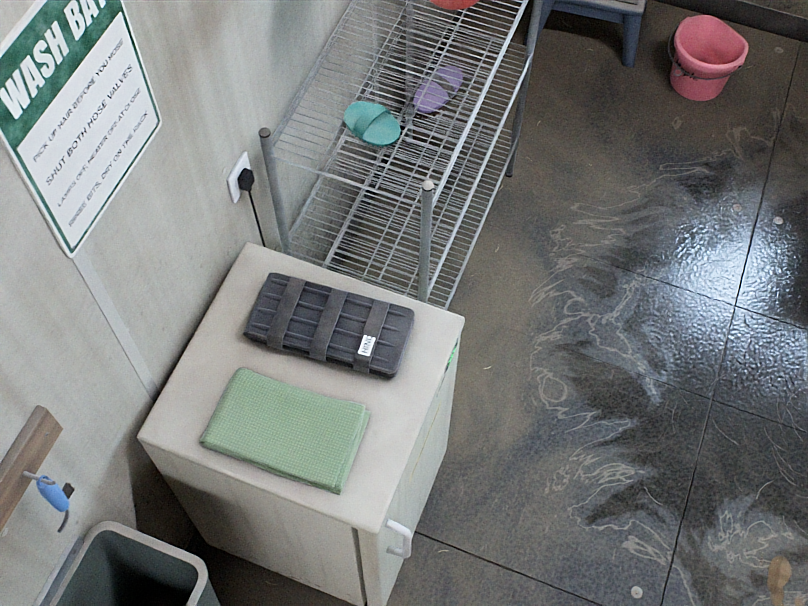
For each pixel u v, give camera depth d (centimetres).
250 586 255.3
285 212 240.4
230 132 191.9
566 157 328.6
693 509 267.2
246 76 190.4
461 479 270.8
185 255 190.5
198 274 200.0
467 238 286.5
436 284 302.7
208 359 196.8
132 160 156.5
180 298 195.1
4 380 142.5
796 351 292.2
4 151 124.8
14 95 122.0
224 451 186.4
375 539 185.6
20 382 147.0
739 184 323.6
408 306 203.6
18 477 151.9
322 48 227.1
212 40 171.1
